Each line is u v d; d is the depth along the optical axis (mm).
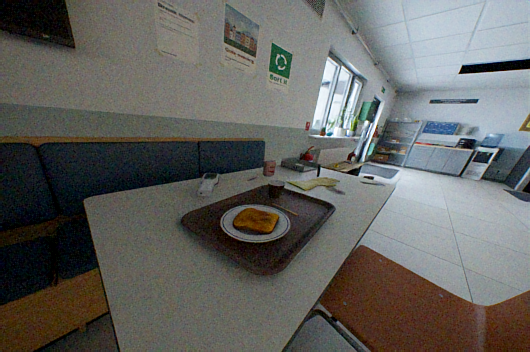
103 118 809
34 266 551
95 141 808
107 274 302
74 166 755
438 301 567
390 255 1282
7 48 583
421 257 1292
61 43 609
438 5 1673
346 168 2446
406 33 2174
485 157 4082
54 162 711
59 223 818
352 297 550
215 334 232
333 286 581
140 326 233
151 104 923
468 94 4249
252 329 241
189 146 1100
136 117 896
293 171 1110
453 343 452
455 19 1843
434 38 2231
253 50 1243
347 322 477
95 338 667
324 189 831
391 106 5116
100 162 813
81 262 582
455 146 4509
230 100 1250
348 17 1950
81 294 616
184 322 242
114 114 832
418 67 3185
